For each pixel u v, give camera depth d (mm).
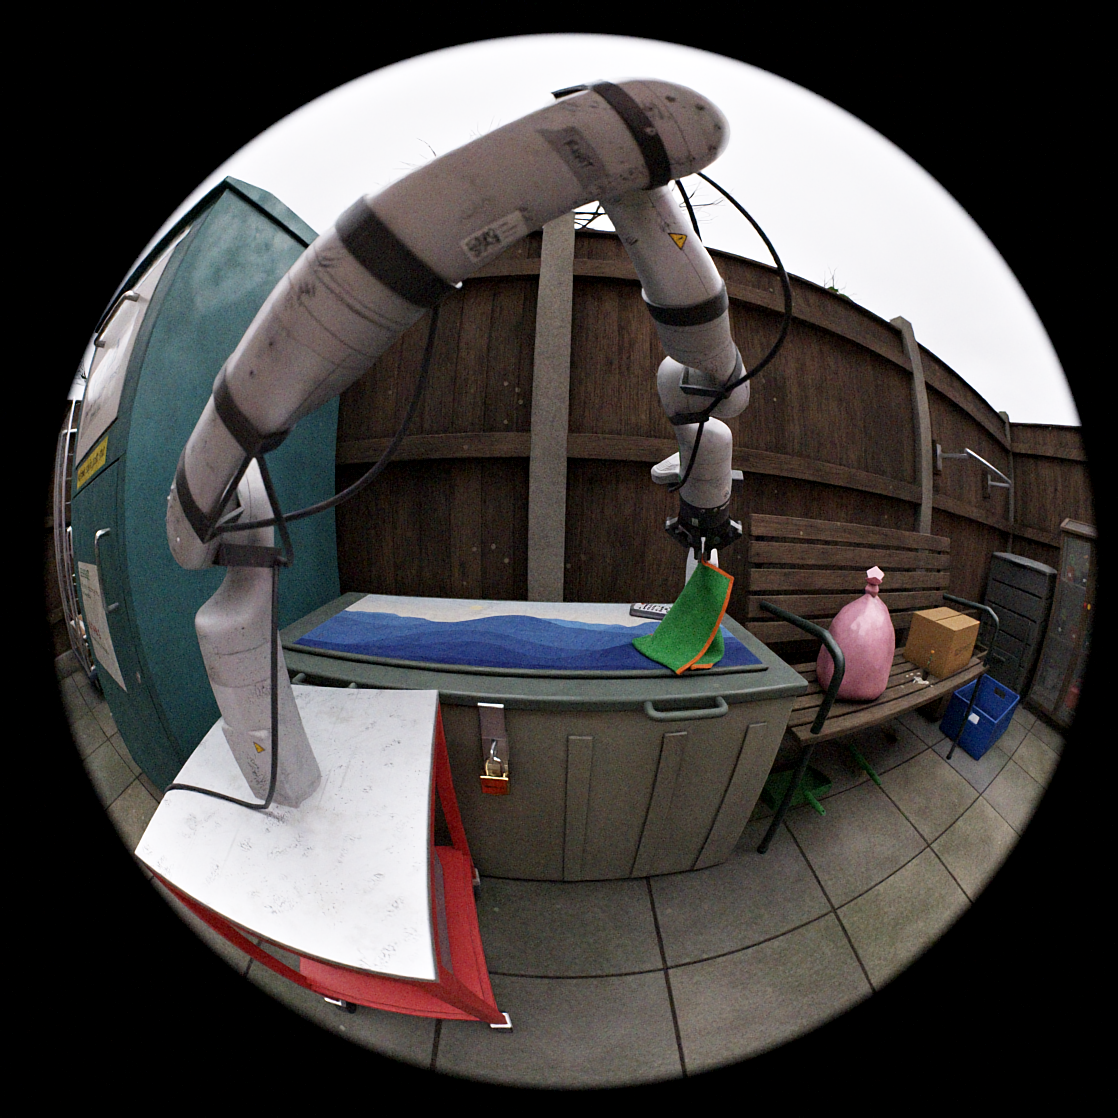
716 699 552
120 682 293
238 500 204
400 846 236
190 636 417
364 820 255
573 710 553
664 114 65
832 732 634
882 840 558
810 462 1043
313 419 826
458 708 563
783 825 784
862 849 566
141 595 285
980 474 1089
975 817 350
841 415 1053
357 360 160
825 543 1146
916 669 833
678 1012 243
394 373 1008
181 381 313
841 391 1034
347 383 175
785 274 163
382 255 110
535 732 573
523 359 1019
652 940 481
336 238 98
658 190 165
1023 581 774
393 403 1027
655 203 174
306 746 279
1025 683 665
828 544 1146
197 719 391
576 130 76
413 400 218
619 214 186
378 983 192
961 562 1182
